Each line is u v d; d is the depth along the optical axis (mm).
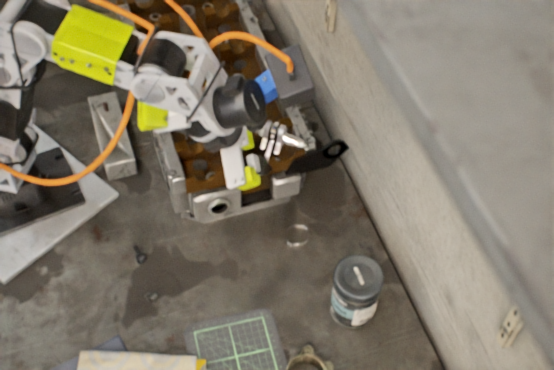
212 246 1172
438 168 339
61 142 1289
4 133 1029
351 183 1259
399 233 1136
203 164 1155
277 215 1213
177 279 1134
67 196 1197
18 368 1039
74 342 1065
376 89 1088
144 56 895
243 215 1210
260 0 1539
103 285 1123
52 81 1376
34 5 893
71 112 1332
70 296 1109
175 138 1185
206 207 1155
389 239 1183
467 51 367
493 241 306
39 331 1073
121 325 1084
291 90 934
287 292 1127
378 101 1092
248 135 1029
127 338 1072
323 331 1090
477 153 327
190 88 878
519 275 292
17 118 1001
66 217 1183
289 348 1072
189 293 1120
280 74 943
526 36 375
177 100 893
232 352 1062
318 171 1271
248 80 919
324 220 1210
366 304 1039
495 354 921
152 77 873
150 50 898
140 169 1259
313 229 1199
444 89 350
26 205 1169
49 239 1157
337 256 1170
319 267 1156
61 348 1059
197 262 1153
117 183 1240
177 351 1063
